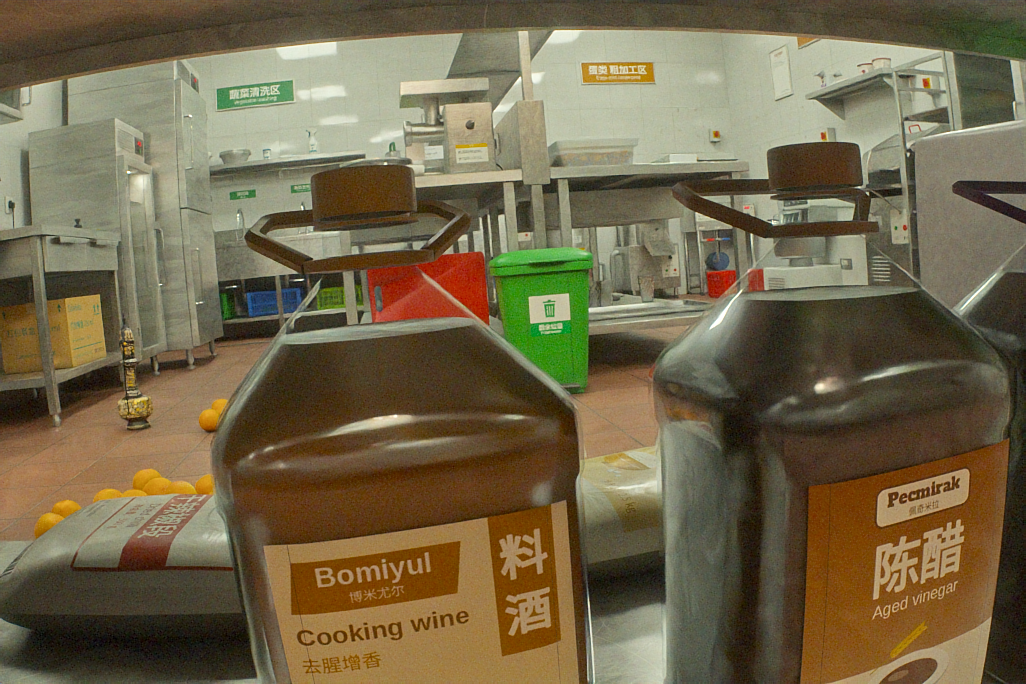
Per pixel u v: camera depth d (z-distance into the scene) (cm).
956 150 159.7
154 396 333.9
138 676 50.8
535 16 88.9
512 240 284.5
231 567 57.3
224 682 50.6
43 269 266.6
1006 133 143.1
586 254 256.7
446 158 295.5
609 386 274.6
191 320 430.9
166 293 426.6
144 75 410.0
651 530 65.3
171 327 429.1
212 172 645.6
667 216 364.9
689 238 728.2
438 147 678.6
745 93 684.3
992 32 99.0
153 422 268.0
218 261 590.4
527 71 278.0
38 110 371.5
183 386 360.6
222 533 61.3
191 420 267.5
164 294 426.4
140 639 57.1
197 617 55.4
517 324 257.2
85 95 404.3
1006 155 143.9
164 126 415.9
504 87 424.1
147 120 413.5
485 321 305.6
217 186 648.2
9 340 291.2
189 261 427.2
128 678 50.4
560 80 691.6
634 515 65.7
